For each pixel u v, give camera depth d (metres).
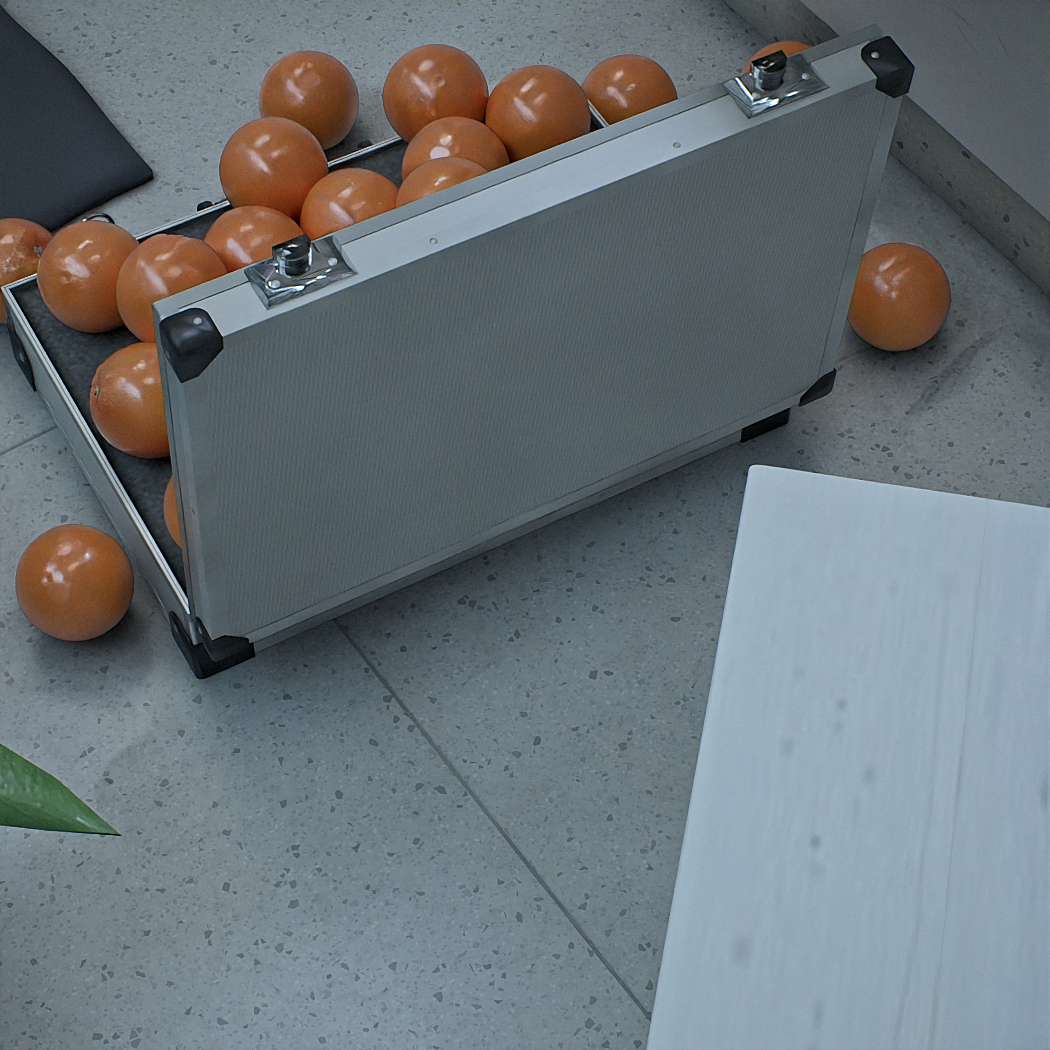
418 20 2.034
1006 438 1.771
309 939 1.534
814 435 1.773
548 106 1.776
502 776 1.604
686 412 1.629
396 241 1.350
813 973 0.787
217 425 1.373
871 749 0.837
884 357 1.817
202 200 1.912
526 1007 1.507
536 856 1.569
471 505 1.583
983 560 0.884
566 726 1.627
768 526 0.893
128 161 1.921
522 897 1.552
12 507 1.735
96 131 1.941
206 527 1.447
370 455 1.477
